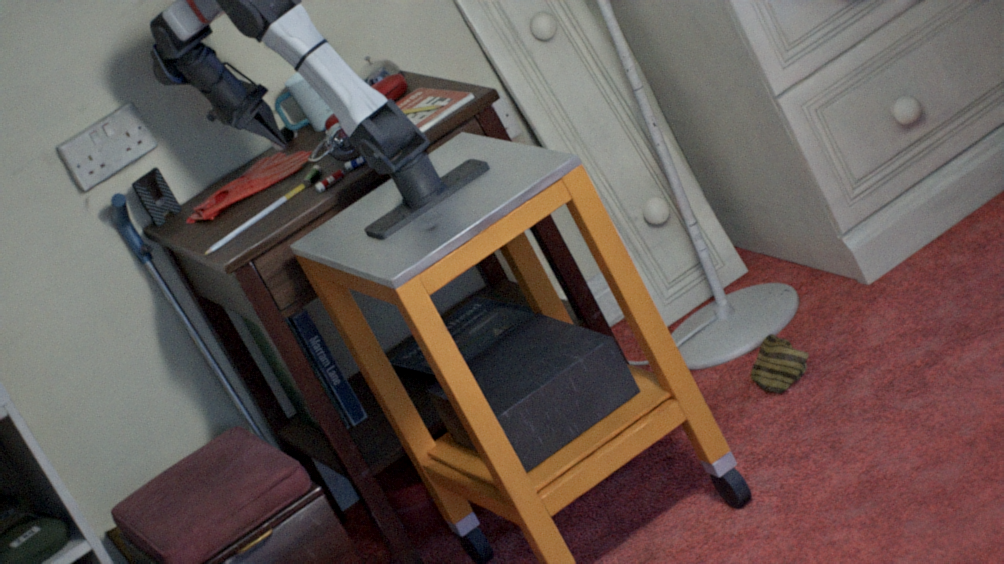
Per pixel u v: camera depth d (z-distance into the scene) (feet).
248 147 15.154
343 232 13.312
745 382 14.577
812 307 15.023
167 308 15.104
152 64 14.864
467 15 15.424
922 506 12.475
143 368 15.100
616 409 13.212
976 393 13.200
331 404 13.983
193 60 13.728
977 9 14.991
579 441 13.088
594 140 15.623
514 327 14.786
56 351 14.888
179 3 13.447
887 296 14.680
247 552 13.778
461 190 13.008
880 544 12.351
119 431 15.099
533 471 13.036
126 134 14.783
